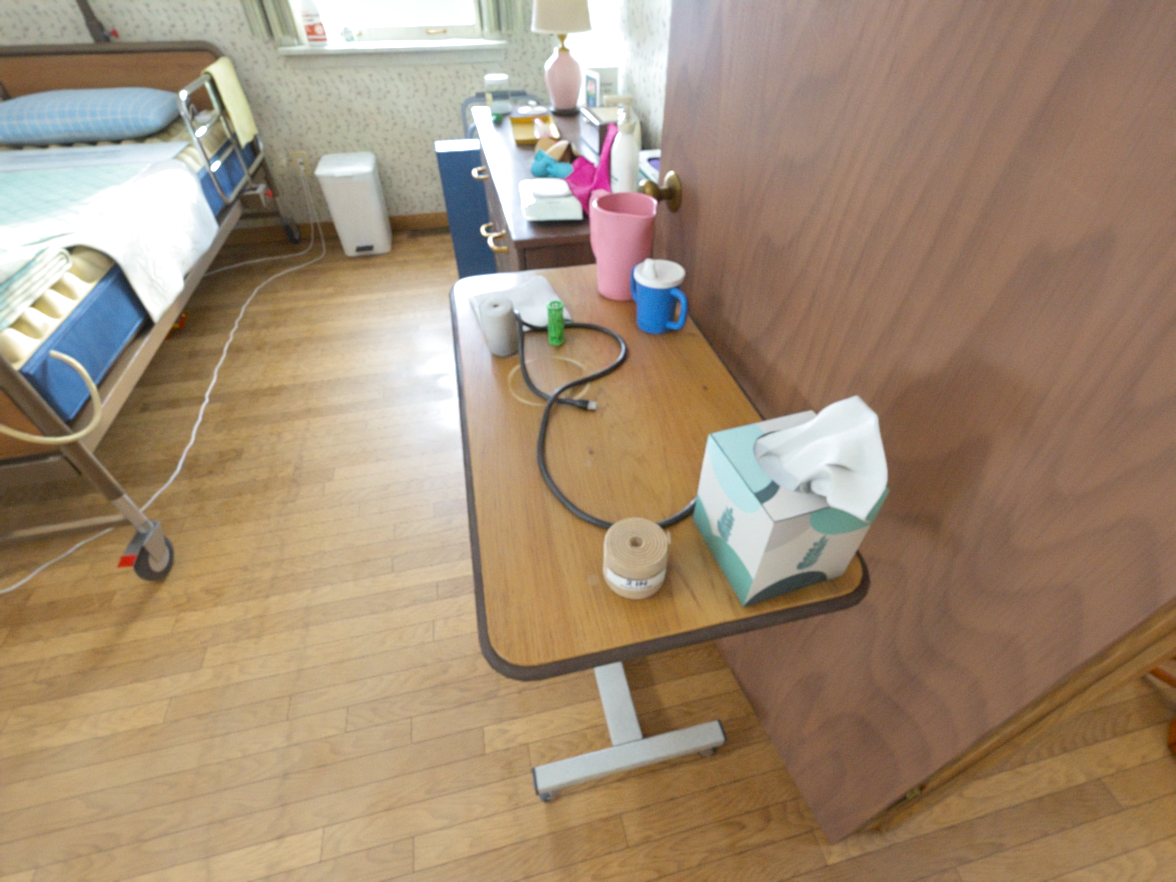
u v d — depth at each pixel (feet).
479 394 2.476
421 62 8.749
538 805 3.566
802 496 1.477
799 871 3.321
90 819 3.501
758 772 3.711
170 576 4.818
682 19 2.675
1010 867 3.339
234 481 5.650
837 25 1.870
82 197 5.525
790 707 3.418
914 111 1.691
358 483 5.636
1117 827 3.490
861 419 1.481
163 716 3.961
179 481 5.647
